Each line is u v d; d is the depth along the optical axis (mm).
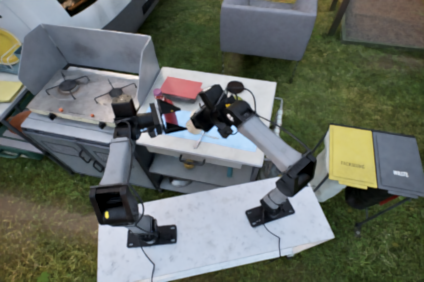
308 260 1567
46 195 1848
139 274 902
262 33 1987
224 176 1448
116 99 778
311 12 1811
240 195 1054
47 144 1443
